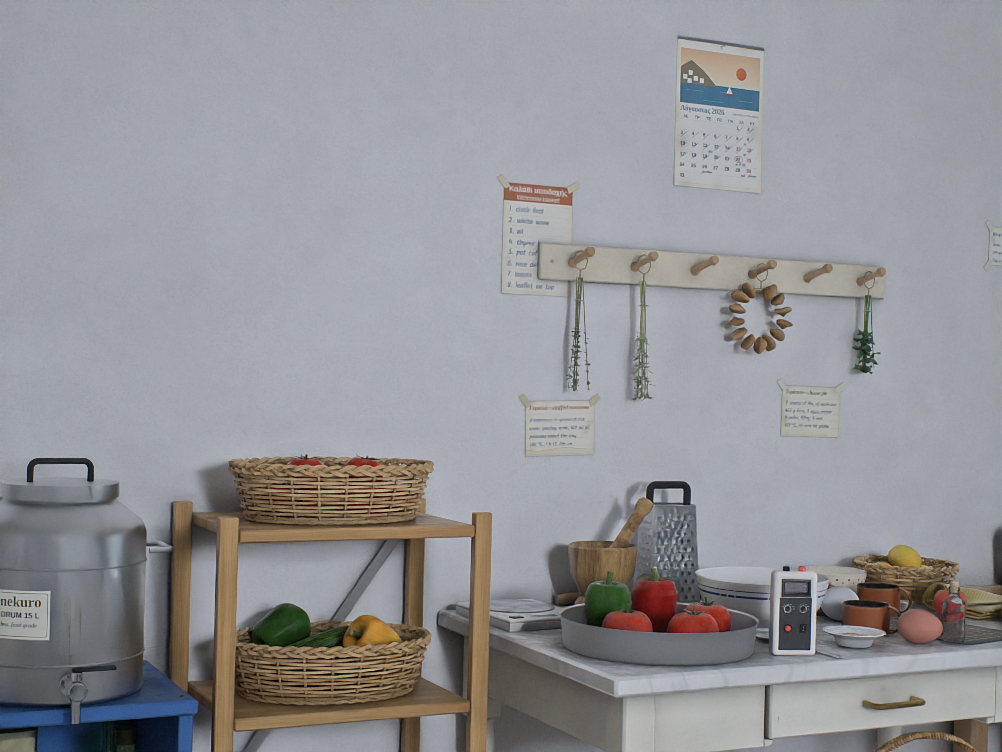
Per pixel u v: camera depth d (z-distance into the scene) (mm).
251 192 2592
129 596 2219
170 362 2533
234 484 2585
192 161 2546
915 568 2966
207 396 2562
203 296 2557
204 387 2560
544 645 2418
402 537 2392
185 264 2543
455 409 2769
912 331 3249
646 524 2836
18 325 2423
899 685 2460
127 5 2494
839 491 3166
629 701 2226
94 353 2477
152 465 2522
